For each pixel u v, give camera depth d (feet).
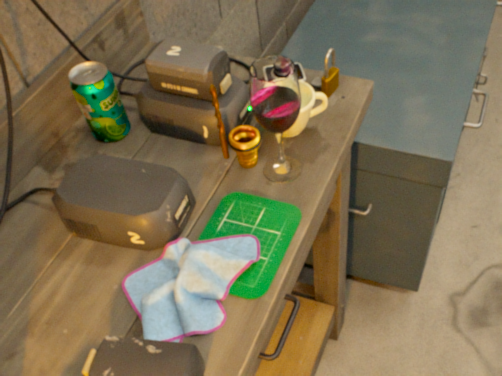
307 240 2.591
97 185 2.431
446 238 6.011
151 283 2.348
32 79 2.818
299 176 2.719
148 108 2.809
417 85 4.317
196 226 2.542
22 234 2.546
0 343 2.201
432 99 4.207
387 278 5.238
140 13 3.329
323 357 5.192
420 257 4.809
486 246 5.929
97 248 2.481
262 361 4.455
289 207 2.581
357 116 2.988
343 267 4.467
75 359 2.149
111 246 2.486
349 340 5.292
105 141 2.885
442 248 5.930
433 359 5.148
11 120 2.499
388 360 5.154
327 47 4.666
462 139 6.964
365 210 4.549
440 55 4.550
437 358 5.153
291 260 2.411
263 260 2.399
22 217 2.610
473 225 6.111
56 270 2.413
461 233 6.047
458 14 4.920
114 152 2.867
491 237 6.002
